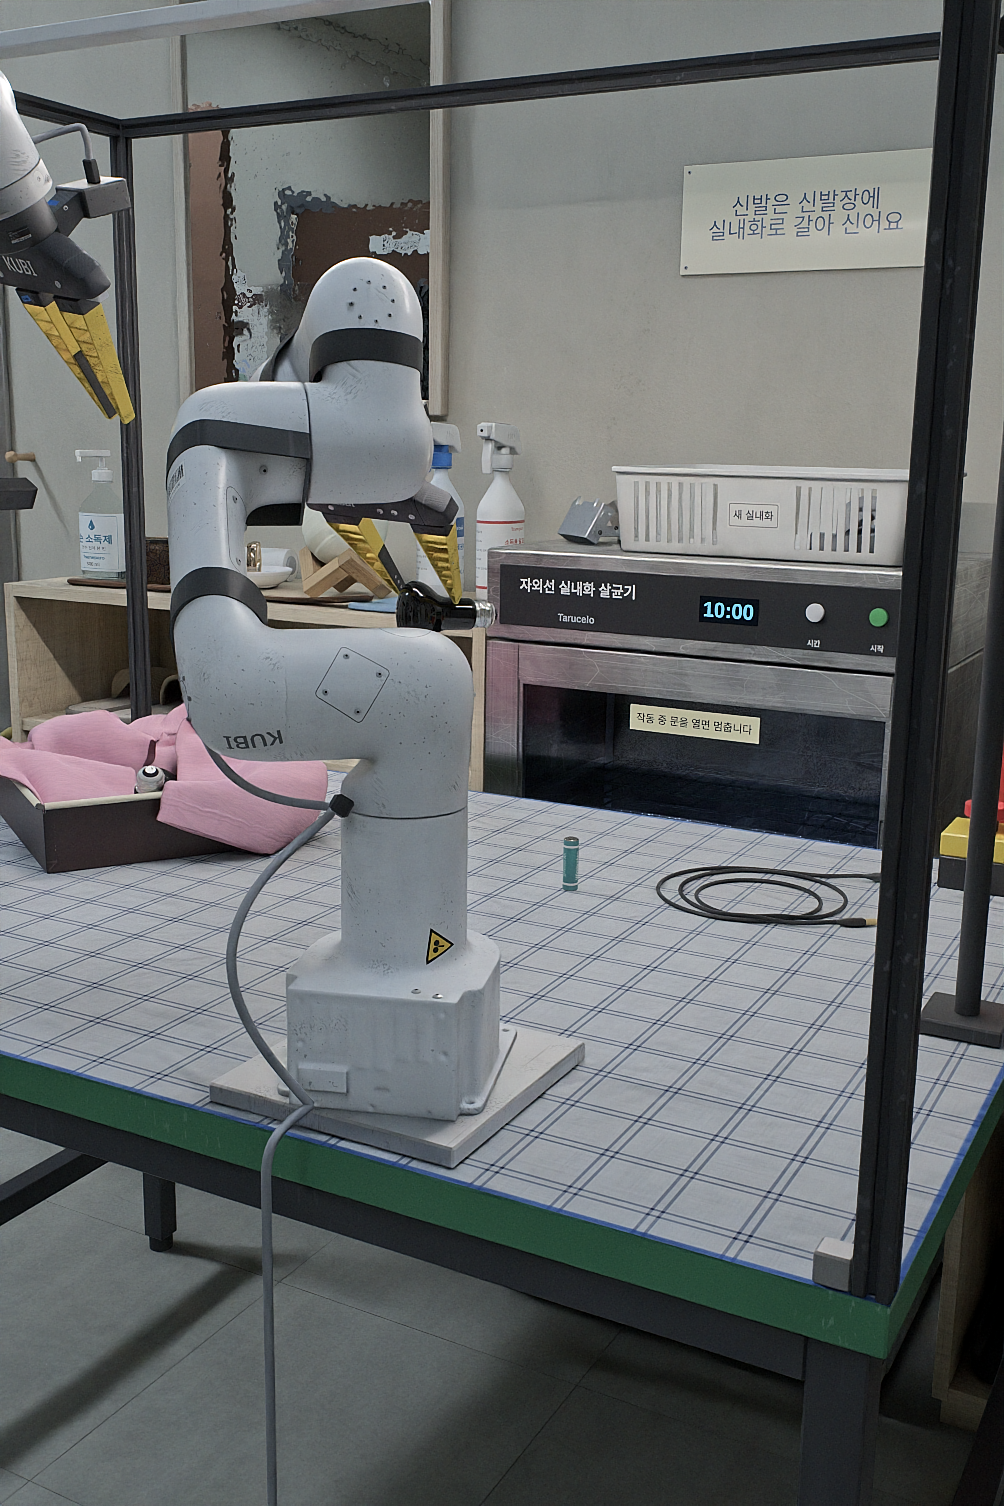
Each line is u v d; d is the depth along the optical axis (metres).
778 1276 0.750
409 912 0.902
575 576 1.748
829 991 1.135
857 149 1.876
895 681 0.668
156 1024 1.050
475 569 2.248
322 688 0.861
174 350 2.447
